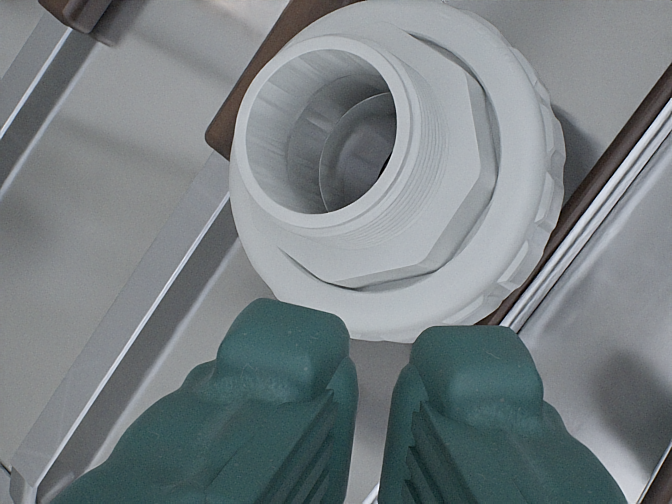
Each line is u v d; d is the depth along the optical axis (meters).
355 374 0.146
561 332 0.318
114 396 0.378
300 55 0.255
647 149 0.300
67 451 0.383
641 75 0.317
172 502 0.116
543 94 0.280
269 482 0.121
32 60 0.398
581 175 0.321
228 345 0.140
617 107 0.319
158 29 0.389
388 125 0.329
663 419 0.303
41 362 0.393
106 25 0.399
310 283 0.283
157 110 0.385
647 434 0.304
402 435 0.144
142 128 0.387
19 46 0.415
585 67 0.324
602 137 0.320
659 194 0.311
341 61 0.261
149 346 0.375
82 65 0.401
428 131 0.248
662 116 0.294
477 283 0.266
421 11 0.280
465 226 0.268
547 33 0.330
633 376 0.308
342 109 0.295
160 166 0.382
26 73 0.399
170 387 0.369
